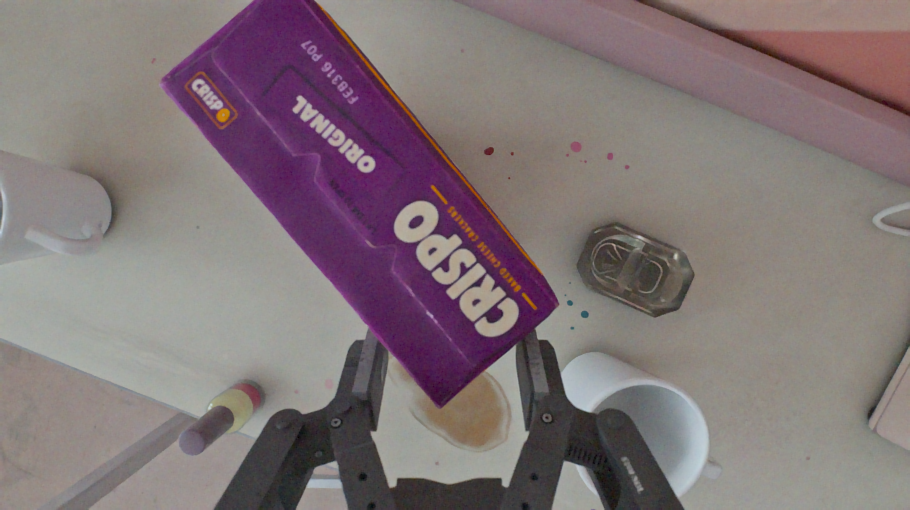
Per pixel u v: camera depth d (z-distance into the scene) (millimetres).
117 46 370
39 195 296
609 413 150
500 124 374
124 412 1271
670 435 315
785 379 387
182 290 383
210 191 377
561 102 373
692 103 373
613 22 310
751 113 360
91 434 1275
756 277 381
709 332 384
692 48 304
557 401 152
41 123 374
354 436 143
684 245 380
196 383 388
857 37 266
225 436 1275
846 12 251
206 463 1280
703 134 374
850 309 383
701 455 283
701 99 370
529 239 380
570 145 375
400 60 371
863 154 352
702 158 375
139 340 385
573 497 394
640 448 139
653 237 379
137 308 384
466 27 369
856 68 294
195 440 305
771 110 343
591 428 151
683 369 386
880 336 385
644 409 350
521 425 390
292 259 381
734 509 394
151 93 372
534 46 370
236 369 387
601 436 144
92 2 368
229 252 380
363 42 370
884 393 379
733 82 325
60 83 372
